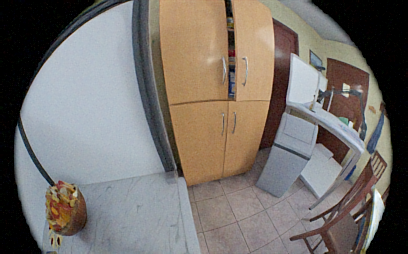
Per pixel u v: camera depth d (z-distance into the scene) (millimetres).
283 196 1005
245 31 325
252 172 1339
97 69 154
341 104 780
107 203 323
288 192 1031
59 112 148
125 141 332
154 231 266
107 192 366
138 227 269
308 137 598
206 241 755
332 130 499
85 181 374
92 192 353
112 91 219
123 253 188
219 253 662
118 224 264
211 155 949
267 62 505
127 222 277
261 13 220
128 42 143
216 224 876
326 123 538
